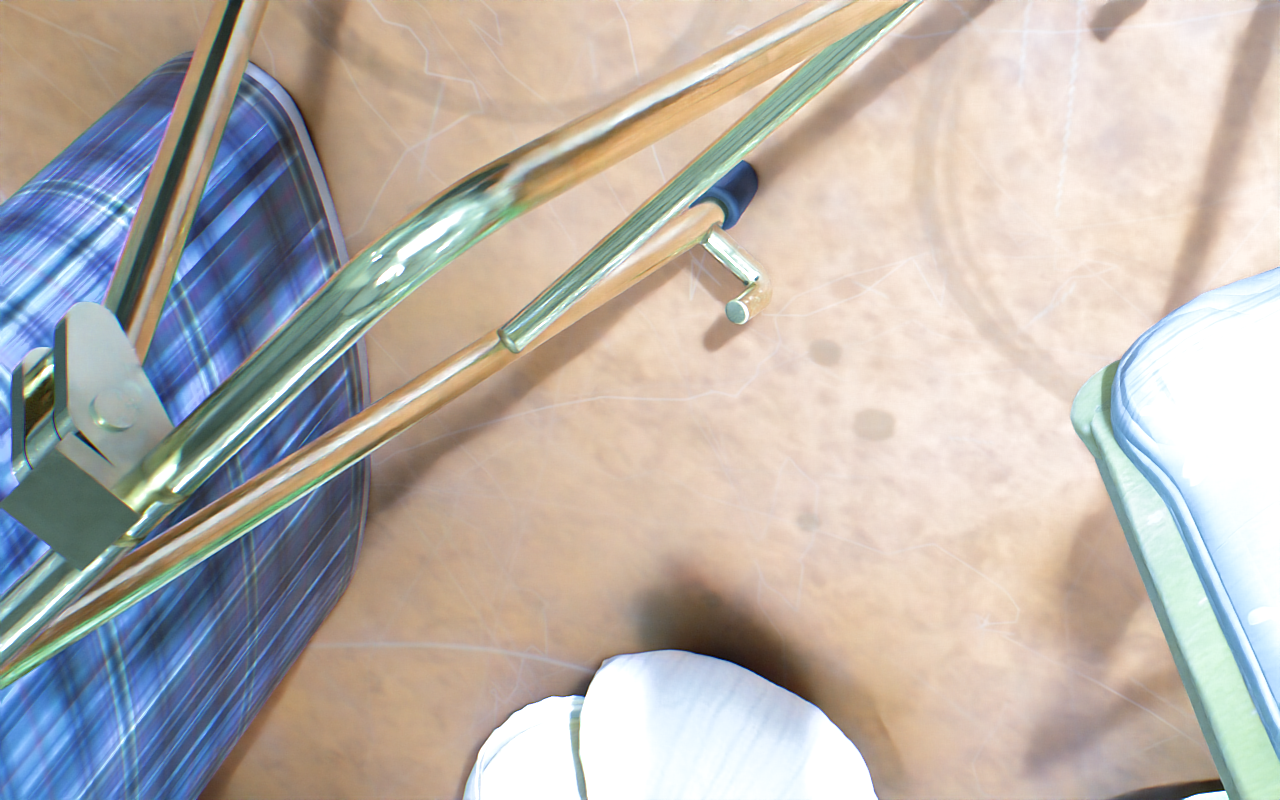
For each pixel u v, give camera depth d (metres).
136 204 0.270
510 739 0.340
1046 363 0.299
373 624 0.350
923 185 0.287
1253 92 0.271
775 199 0.293
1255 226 0.281
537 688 0.351
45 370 0.164
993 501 0.313
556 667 0.347
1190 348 0.090
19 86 0.307
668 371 0.312
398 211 0.306
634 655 0.326
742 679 0.323
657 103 0.164
